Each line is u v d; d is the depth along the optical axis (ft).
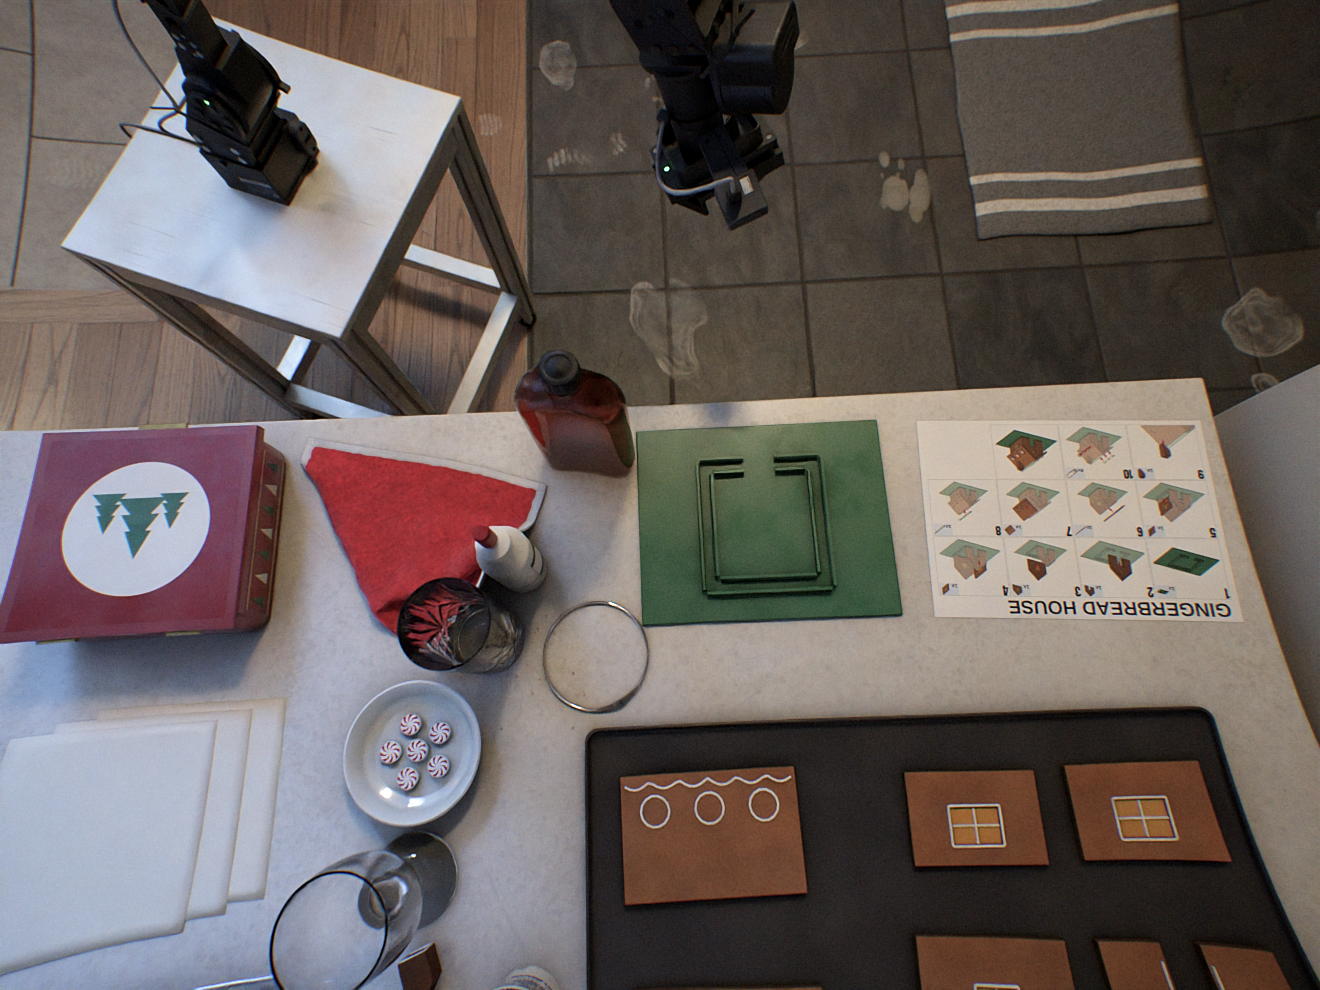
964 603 2.376
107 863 2.208
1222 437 2.736
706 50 1.879
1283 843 2.195
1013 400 2.564
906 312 5.432
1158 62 5.945
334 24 6.187
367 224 3.362
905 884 2.152
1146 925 2.125
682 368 5.334
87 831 2.231
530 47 6.124
